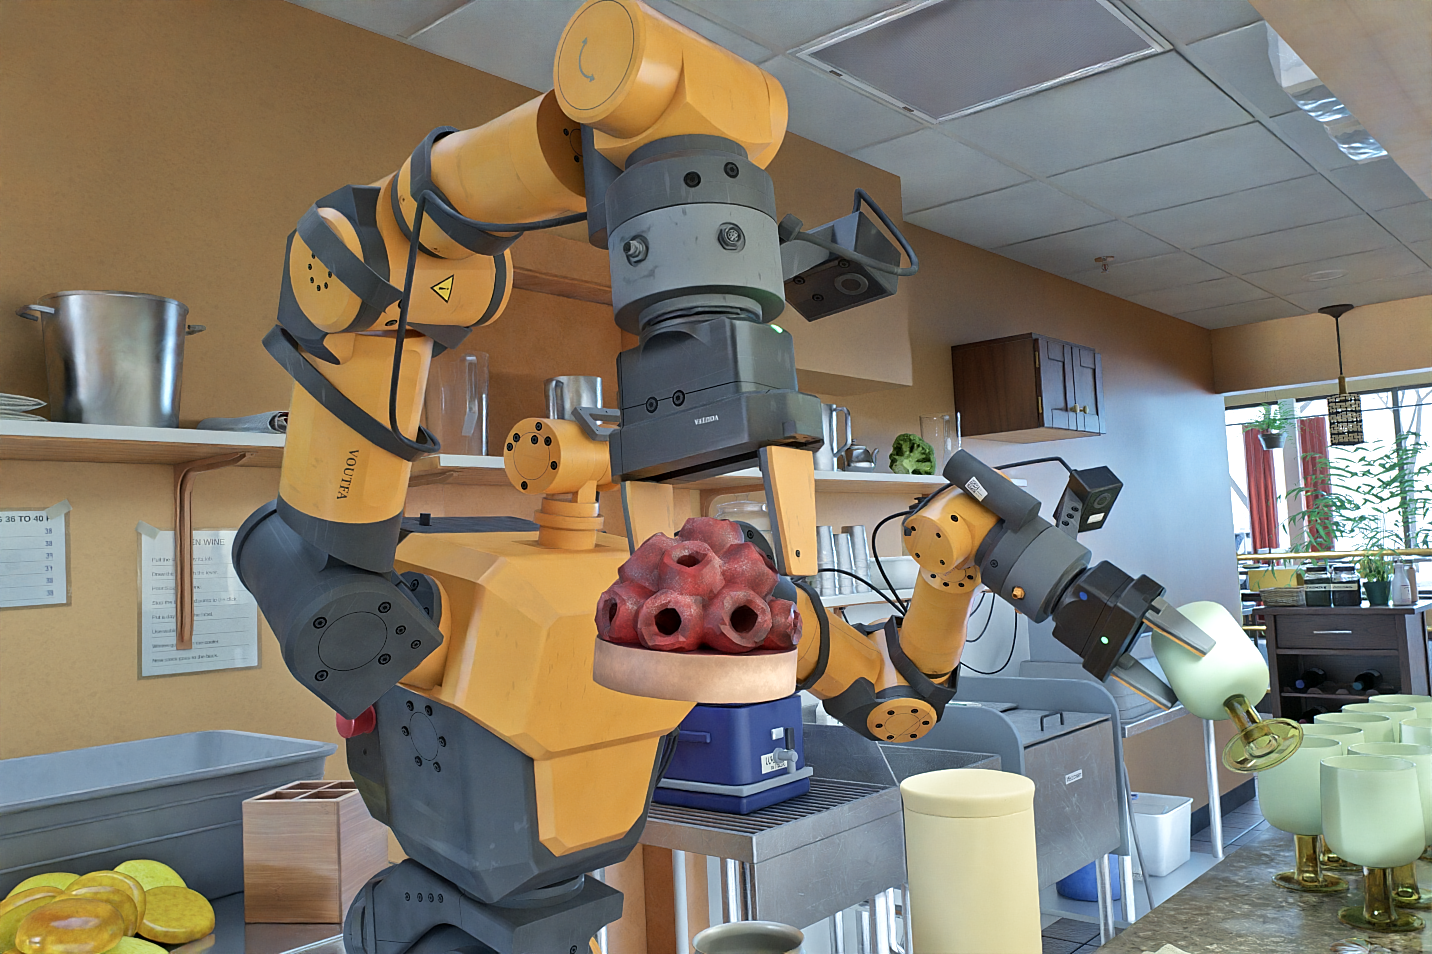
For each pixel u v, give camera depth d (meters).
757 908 2.074
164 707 1.842
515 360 2.575
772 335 0.558
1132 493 4.985
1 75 1.737
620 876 2.687
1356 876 1.180
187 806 1.479
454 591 0.930
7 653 1.680
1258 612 4.915
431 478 2.005
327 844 1.391
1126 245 4.150
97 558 1.784
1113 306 4.995
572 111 0.569
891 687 1.277
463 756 0.937
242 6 2.041
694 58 0.568
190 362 1.919
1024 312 4.326
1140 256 4.323
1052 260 4.320
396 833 1.040
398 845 2.140
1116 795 3.203
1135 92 2.724
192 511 1.889
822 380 3.030
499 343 2.544
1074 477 1.194
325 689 0.853
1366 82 1.044
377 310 0.722
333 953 1.322
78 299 1.616
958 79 2.602
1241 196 3.612
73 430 1.513
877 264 0.628
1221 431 5.969
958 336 3.923
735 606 0.505
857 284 0.680
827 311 0.711
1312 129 3.036
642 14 0.544
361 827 1.444
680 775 2.378
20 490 1.710
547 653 0.918
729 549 0.530
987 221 3.755
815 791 2.477
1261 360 5.794
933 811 0.602
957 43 2.415
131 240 1.862
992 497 1.107
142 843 1.436
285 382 2.044
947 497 1.146
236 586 1.945
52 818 1.358
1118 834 3.192
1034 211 3.667
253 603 1.965
